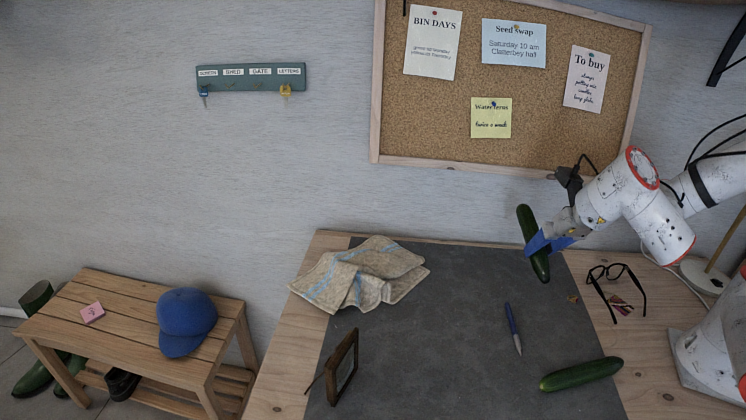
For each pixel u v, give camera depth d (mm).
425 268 856
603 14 652
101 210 1061
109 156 958
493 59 739
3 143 972
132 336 955
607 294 783
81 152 961
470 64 757
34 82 857
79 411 1114
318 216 985
